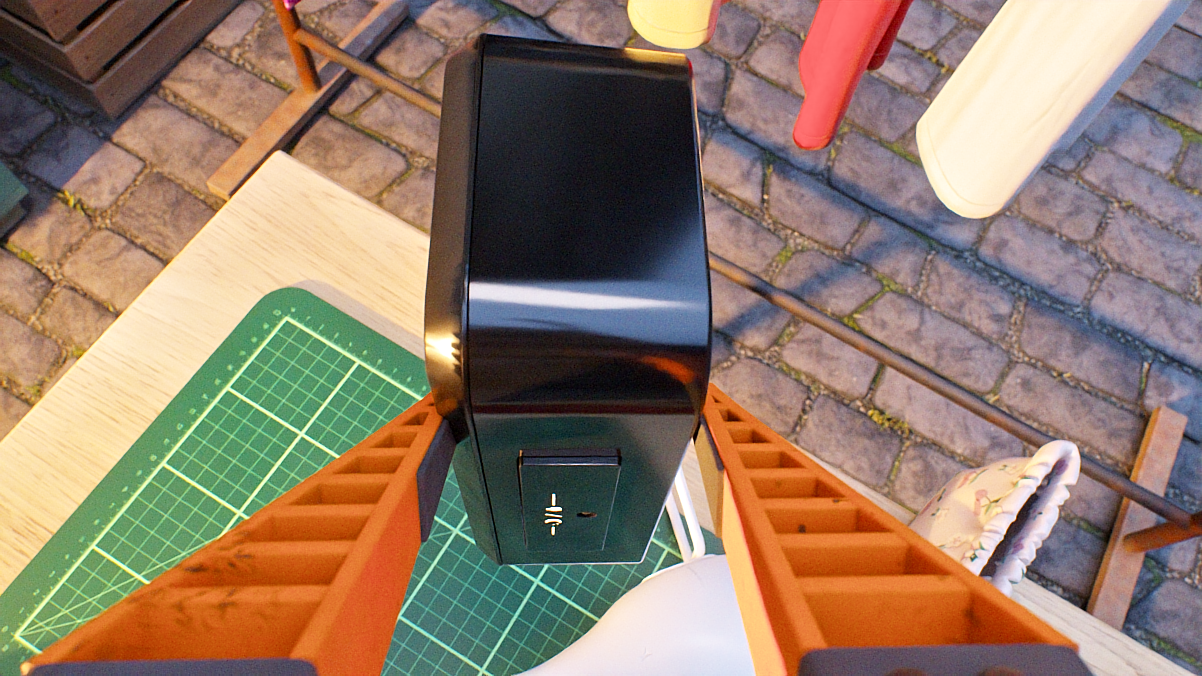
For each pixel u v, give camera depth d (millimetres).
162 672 79
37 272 1298
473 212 140
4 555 445
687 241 139
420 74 1501
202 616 92
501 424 143
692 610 399
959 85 543
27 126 1394
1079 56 445
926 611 94
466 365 132
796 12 1623
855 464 1286
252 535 108
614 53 157
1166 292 1448
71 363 1248
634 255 137
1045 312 1414
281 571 102
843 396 1333
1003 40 497
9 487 458
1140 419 1351
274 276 518
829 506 114
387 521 110
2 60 1439
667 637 393
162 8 1376
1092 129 1574
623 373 135
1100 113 1589
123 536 451
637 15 617
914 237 1450
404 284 523
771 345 1351
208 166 1393
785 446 135
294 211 536
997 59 504
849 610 94
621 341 133
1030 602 478
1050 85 467
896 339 1372
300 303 510
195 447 472
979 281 1427
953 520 431
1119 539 1236
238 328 500
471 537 465
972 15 1658
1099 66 445
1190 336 1419
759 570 102
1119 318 1422
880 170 1497
